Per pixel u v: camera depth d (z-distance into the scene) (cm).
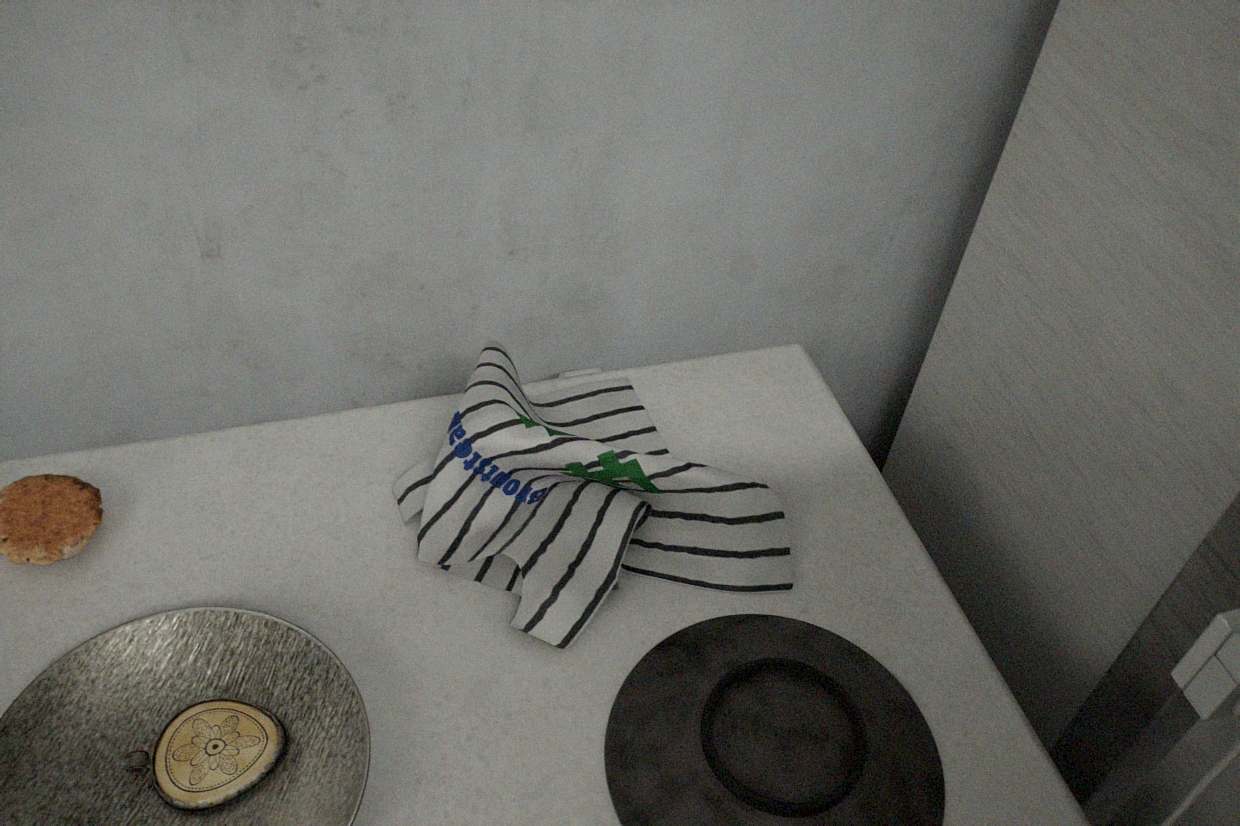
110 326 104.9
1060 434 112.6
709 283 124.4
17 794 75.8
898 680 92.1
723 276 124.2
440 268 111.7
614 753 84.5
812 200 120.3
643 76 103.2
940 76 113.6
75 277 100.2
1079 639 114.6
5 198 93.1
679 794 80.8
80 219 96.4
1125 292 100.8
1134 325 100.4
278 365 114.2
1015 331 117.1
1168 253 95.2
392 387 121.1
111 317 104.3
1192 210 92.0
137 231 98.9
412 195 104.8
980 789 86.0
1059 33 104.0
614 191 111.5
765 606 96.1
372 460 103.6
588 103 103.5
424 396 123.5
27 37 84.7
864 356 141.5
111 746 80.4
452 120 100.5
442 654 90.0
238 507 98.4
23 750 77.7
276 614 91.2
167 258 101.7
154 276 102.6
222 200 99.2
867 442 154.9
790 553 100.4
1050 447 114.4
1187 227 92.8
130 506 97.5
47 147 91.1
